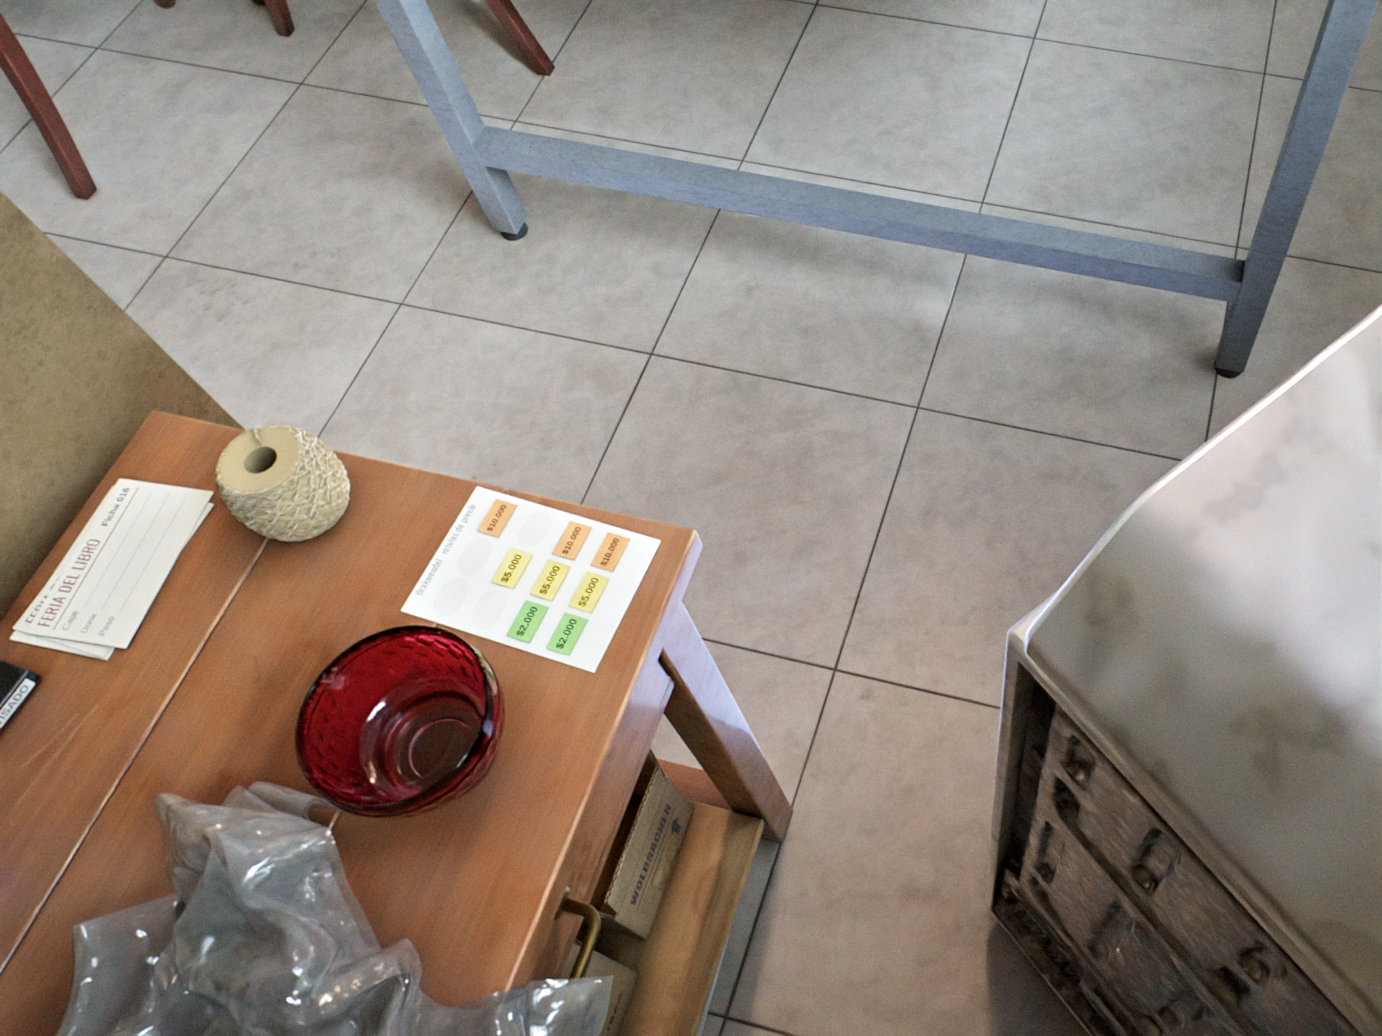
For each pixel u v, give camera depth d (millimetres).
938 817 1440
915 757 1480
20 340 781
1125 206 1966
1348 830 508
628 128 2076
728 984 1344
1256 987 657
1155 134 2054
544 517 821
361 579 799
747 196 1691
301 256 1928
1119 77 2132
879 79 2136
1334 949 513
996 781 872
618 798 840
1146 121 2071
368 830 710
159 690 758
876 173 2012
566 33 2211
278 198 1997
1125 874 750
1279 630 527
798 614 1584
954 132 2062
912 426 1742
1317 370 598
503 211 1873
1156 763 558
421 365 1809
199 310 1871
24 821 715
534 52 2108
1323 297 1860
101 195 2005
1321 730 513
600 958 1091
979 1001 1332
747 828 1298
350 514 825
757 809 1274
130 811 718
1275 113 2079
